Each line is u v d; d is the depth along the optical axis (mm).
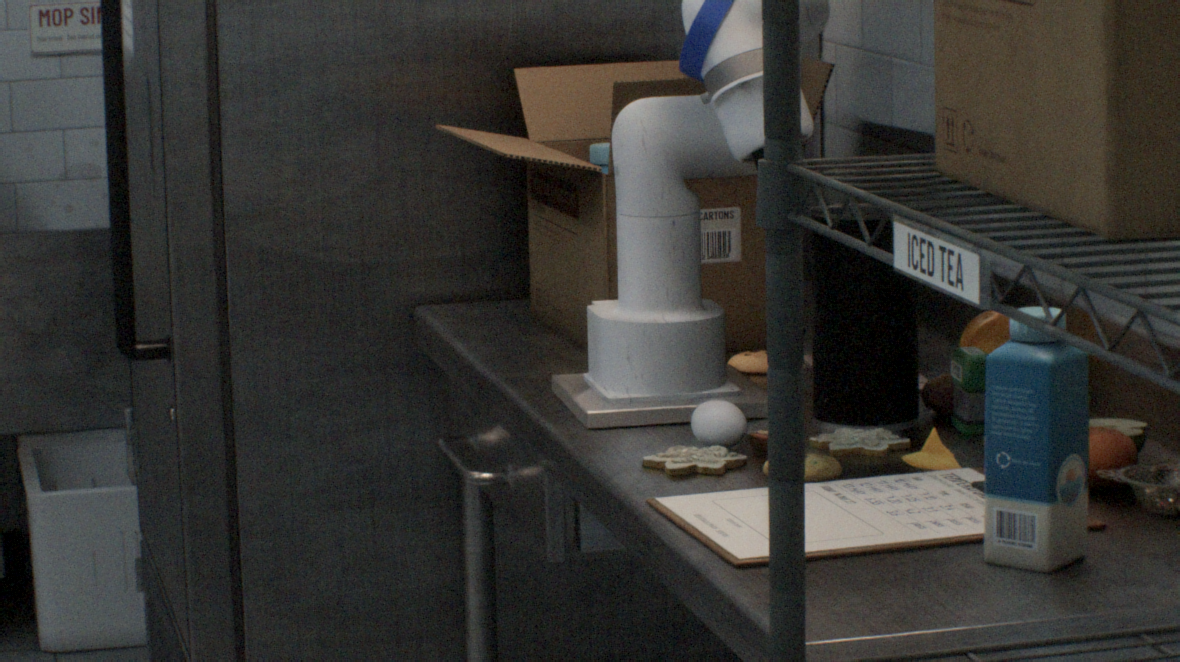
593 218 3035
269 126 3359
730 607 2135
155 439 3747
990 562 2191
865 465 2529
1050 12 1543
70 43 5506
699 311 2766
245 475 3426
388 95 3385
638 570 3560
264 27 3337
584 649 3562
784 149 1840
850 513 2338
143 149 3637
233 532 3438
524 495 2920
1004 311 1484
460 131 3187
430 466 3476
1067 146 1533
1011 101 1613
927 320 3137
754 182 3037
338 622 3484
